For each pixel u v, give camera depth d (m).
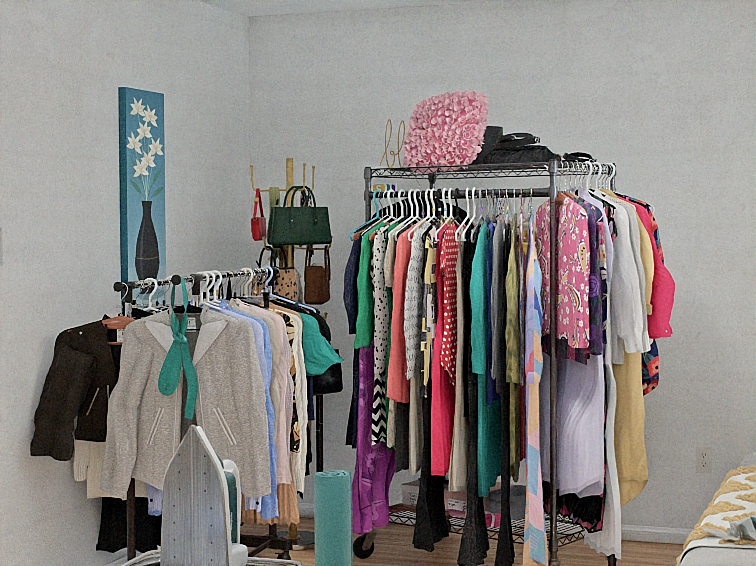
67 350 5.127
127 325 5.057
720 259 6.086
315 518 3.523
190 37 6.236
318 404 6.334
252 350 4.964
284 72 6.751
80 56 5.386
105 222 5.567
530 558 5.226
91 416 5.154
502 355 5.336
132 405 5.033
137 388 5.022
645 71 6.166
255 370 4.967
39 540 5.147
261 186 6.814
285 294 6.019
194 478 2.154
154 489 5.196
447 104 5.785
